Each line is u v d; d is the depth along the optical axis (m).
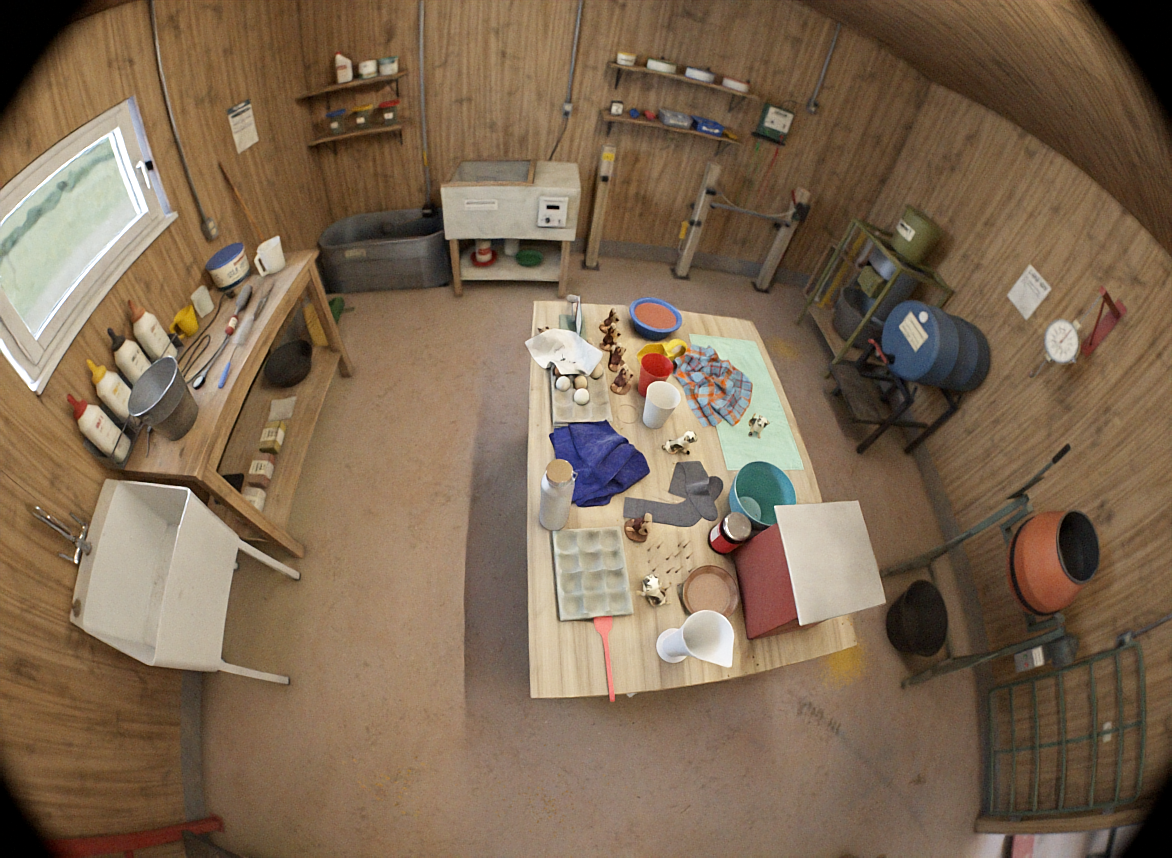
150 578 0.891
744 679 1.565
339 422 2.013
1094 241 0.713
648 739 1.400
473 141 2.197
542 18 1.488
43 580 0.400
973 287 1.725
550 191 2.030
